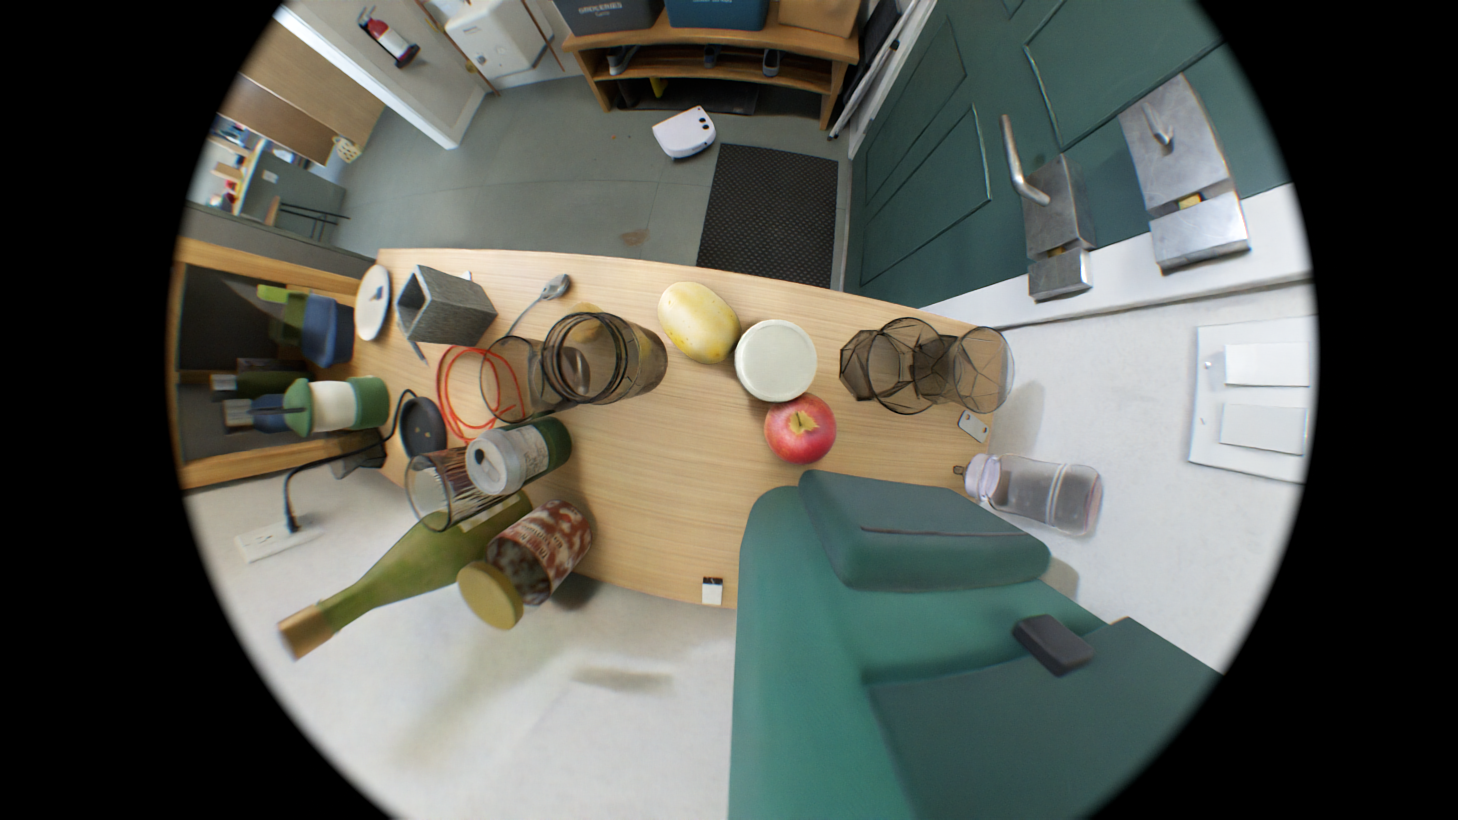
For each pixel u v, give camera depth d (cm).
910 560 13.8
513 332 33.4
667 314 27.5
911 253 66.7
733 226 125.0
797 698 8.0
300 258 39.1
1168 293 11.5
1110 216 17.7
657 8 76.6
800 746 5.8
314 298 28.7
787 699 8.2
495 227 125.4
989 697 5.4
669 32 80.9
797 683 8.7
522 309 33.5
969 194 44.1
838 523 17.6
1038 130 25.9
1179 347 11.0
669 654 24.4
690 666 23.3
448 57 90.1
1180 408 10.5
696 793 9.8
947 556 14.0
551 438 28.0
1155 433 12.5
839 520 17.8
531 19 78.1
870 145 99.6
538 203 125.9
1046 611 10.4
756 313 33.6
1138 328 15.3
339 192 122.4
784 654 10.7
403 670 10.0
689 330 26.7
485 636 18.4
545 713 13.4
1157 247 11.4
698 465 32.9
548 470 27.3
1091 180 19.4
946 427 33.2
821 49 80.7
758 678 10.5
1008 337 34.4
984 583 13.6
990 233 39.0
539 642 20.7
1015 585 13.9
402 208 126.3
